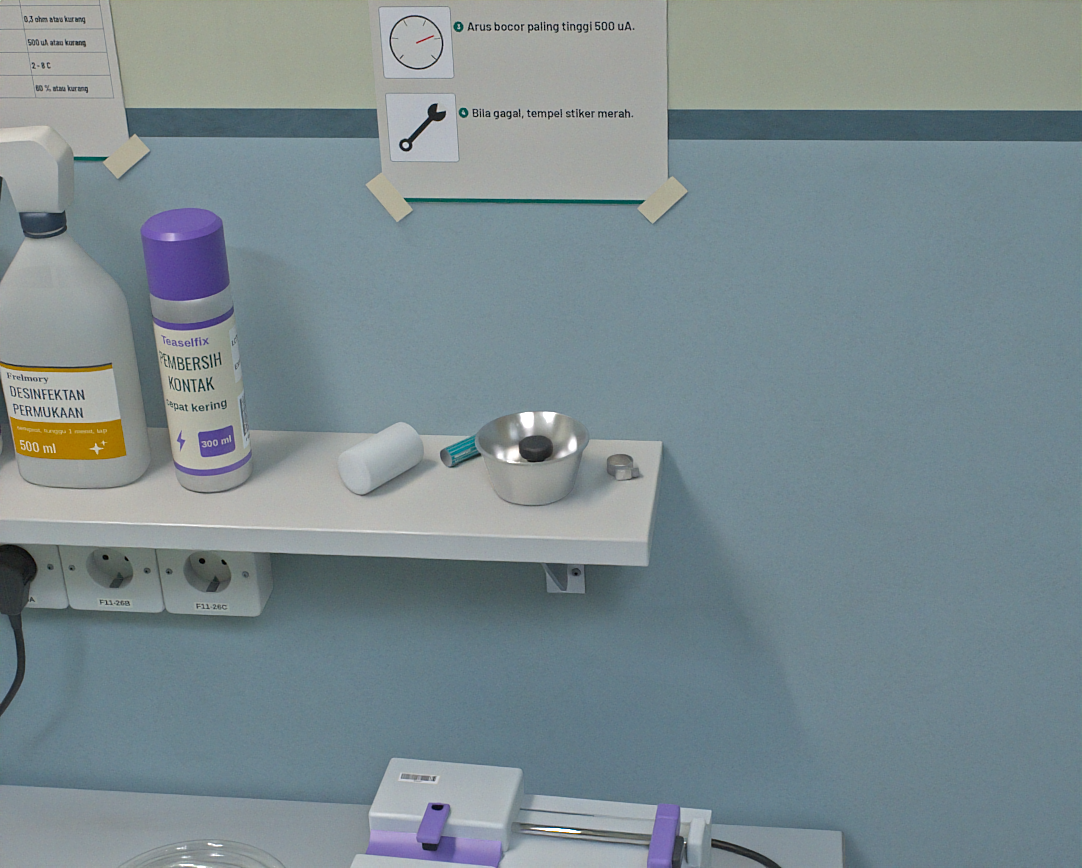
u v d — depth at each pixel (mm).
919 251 1313
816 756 1528
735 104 1282
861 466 1398
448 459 1380
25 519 1341
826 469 1404
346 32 1295
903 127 1274
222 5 1298
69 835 1580
